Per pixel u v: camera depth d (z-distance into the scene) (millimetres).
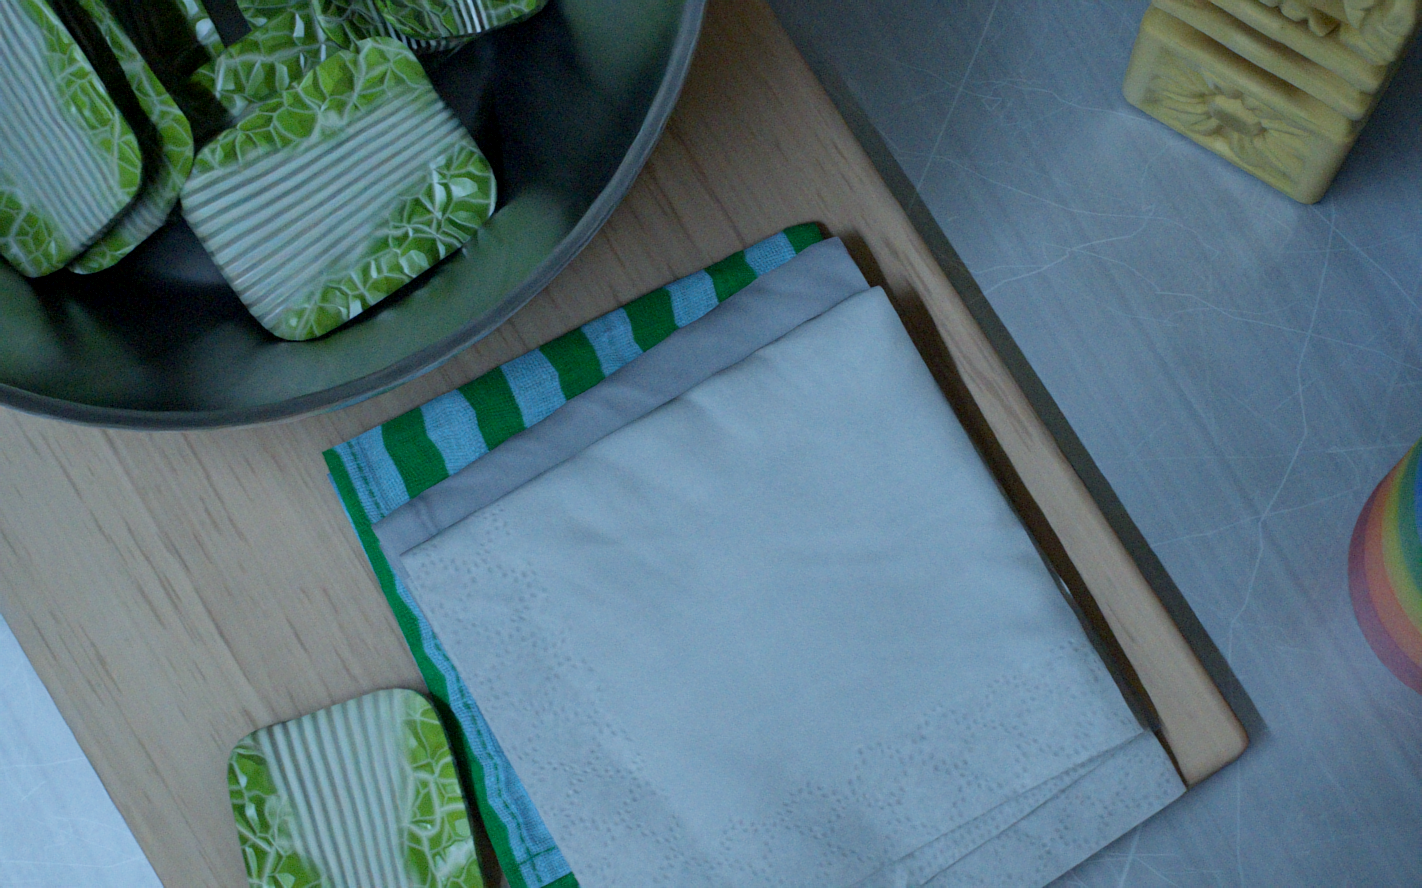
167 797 833
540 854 825
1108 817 827
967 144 875
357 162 834
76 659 839
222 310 847
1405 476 790
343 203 834
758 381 832
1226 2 786
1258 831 843
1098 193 872
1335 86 798
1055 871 826
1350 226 870
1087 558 841
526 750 821
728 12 867
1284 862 842
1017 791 822
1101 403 863
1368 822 843
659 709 823
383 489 840
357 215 834
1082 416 862
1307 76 800
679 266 855
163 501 846
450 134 838
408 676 838
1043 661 823
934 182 873
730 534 830
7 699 851
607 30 835
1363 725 848
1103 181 873
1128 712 823
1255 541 856
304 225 833
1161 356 865
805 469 832
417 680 837
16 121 832
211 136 840
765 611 827
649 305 846
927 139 875
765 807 819
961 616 826
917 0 882
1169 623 839
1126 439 861
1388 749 847
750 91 863
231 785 822
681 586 828
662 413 831
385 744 826
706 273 849
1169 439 861
